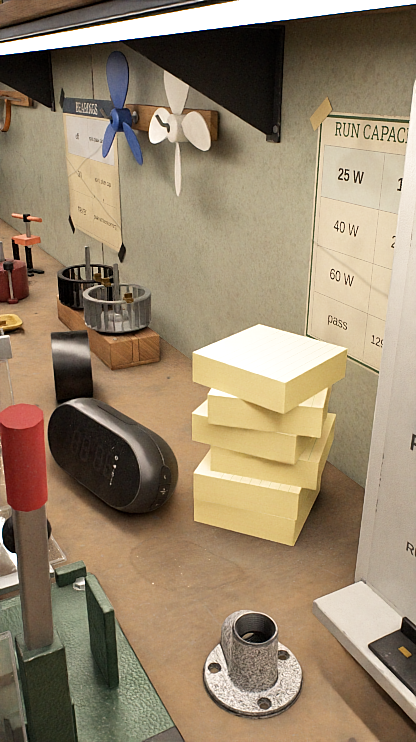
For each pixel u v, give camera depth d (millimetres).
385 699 469
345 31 613
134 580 579
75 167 1362
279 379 550
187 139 851
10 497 287
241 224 838
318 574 587
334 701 467
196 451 781
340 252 677
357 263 658
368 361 671
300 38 671
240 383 577
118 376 977
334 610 462
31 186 1703
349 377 706
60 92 1360
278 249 777
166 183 1006
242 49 685
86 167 1303
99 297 1063
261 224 798
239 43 681
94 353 1055
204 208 916
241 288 869
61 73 1332
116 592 565
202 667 494
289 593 565
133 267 1189
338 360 607
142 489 619
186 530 644
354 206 646
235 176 829
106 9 482
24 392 926
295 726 449
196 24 387
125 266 1223
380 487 451
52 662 348
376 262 633
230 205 853
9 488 284
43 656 343
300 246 738
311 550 617
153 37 638
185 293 1021
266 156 762
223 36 671
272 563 600
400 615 459
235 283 880
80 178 1347
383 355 424
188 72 667
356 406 704
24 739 396
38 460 278
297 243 742
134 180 1111
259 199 792
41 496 289
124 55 1051
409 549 437
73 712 407
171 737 396
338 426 739
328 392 621
